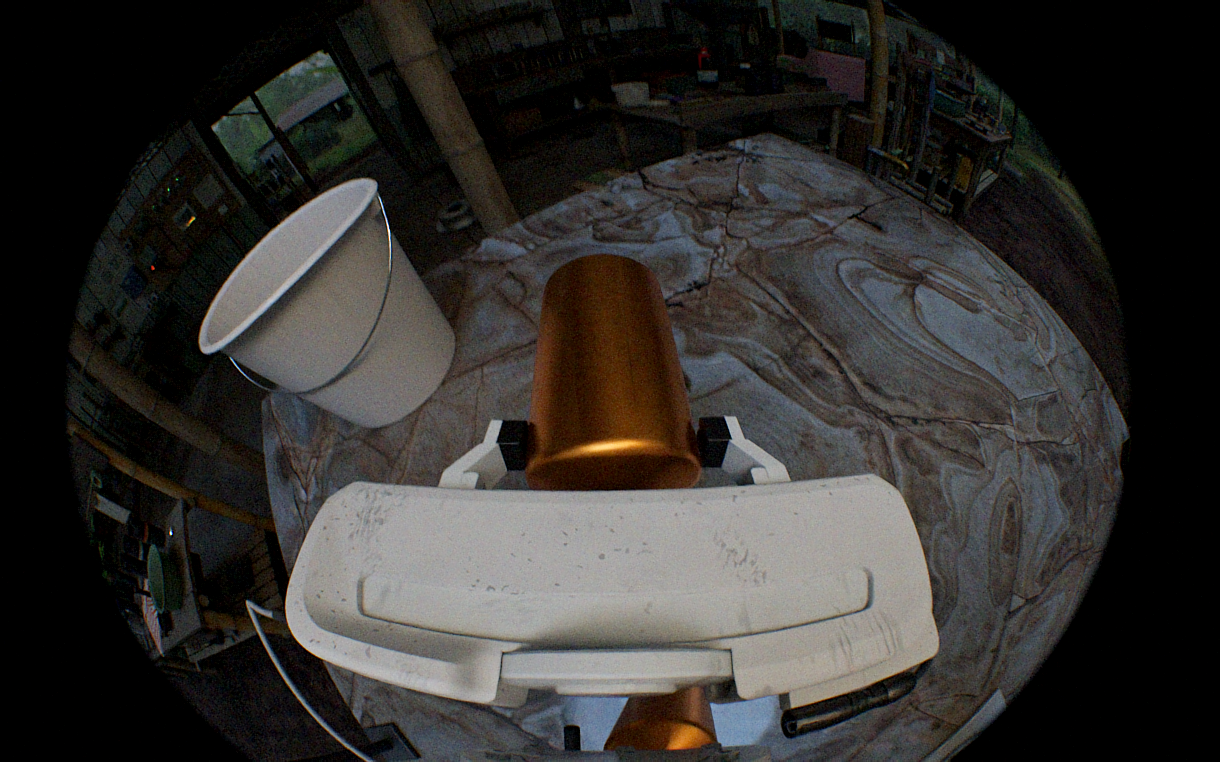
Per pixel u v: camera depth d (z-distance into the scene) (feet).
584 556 0.322
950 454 1.000
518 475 1.308
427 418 1.505
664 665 0.203
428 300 1.434
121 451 6.451
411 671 0.196
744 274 1.573
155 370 5.629
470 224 6.775
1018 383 1.014
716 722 0.764
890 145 3.667
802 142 5.090
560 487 0.467
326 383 1.126
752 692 0.205
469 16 4.784
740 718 0.754
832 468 1.103
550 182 7.124
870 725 0.592
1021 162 6.759
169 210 4.115
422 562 0.312
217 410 6.143
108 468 5.862
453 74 6.429
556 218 2.049
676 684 0.247
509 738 0.817
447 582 0.297
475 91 6.502
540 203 6.686
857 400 1.193
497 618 0.277
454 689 0.194
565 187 6.867
